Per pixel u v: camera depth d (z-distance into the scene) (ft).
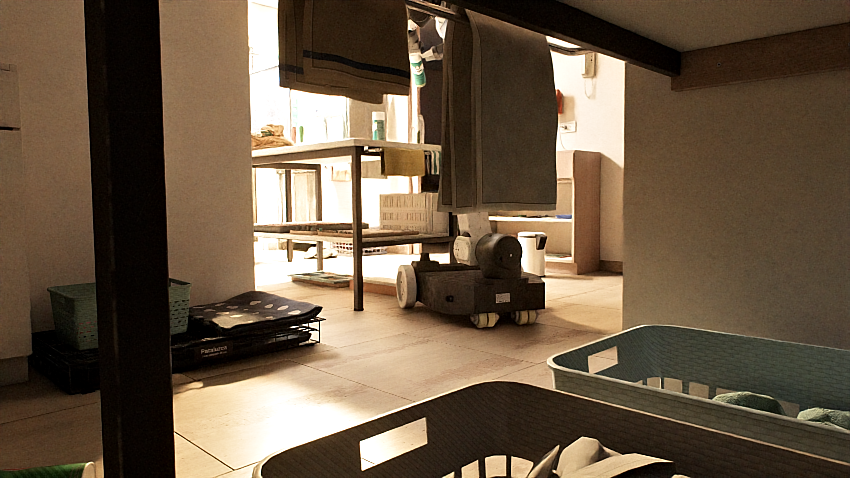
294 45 2.217
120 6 1.367
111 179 1.367
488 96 2.767
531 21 2.607
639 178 4.074
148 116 1.419
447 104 2.863
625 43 3.222
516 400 2.499
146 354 1.435
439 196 2.877
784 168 3.459
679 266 3.912
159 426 1.463
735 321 3.686
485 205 2.772
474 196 2.771
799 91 3.387
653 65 3.473
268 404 4.770
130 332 1.407
